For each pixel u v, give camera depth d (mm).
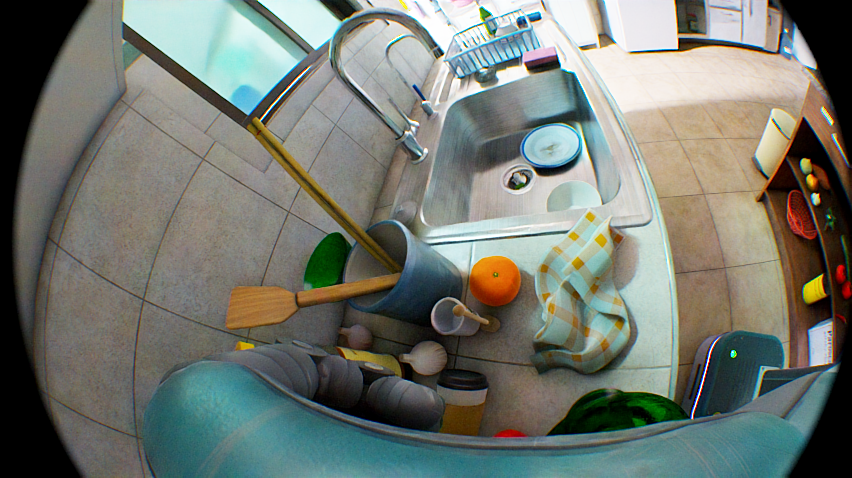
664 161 855
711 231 604
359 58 553
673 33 743
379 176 617
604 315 228
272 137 236
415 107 750
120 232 134
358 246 334
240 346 168
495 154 677
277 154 246
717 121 628
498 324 299
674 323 172
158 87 153
